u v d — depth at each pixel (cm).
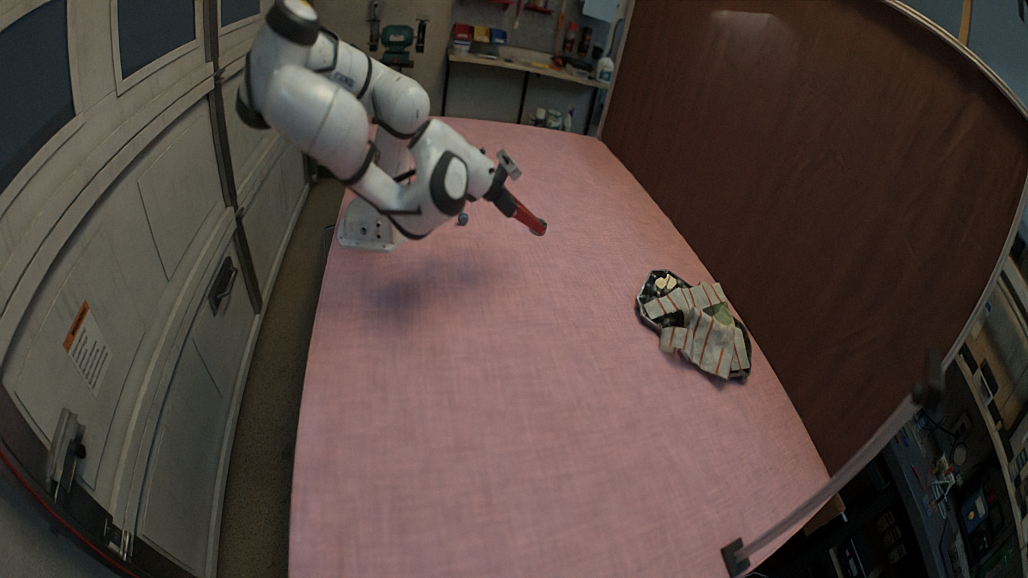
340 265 85.5
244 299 138.6
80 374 36.3
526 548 51.8
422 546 49.0
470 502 55.4
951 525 36.0
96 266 43.0
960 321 31.1
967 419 45.2
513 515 55.2
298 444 54.3
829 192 69.9
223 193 113.4
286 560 94.6
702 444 70.6
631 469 64.4
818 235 75.1
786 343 88.2
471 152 70.0
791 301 86.0
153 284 69.5
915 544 58.3
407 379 68.5
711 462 67.7
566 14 219.8
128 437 51.4
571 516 56.6
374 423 60.8
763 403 82.2
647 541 54.9
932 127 33.4
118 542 37.2
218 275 111.4
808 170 76.0
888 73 42.6
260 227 155.9
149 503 56.1
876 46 43.7
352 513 49.5
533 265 100.4
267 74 43.8
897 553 62.8
